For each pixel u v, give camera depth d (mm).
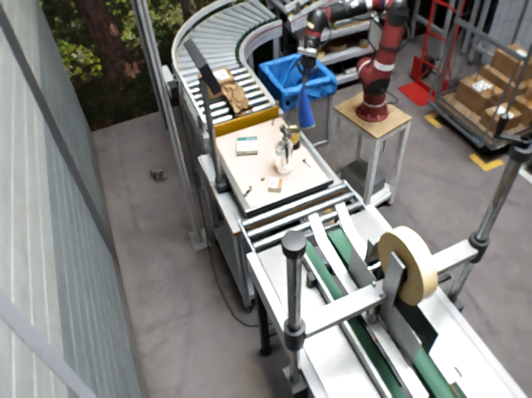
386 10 2052
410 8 4622
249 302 2569
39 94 2035
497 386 1448
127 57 3684
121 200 3350
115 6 3381
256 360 2425
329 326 1310
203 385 2343
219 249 2975
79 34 3399
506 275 2706
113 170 3596
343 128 3813
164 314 2654
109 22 3439
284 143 2097
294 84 3623
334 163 3048
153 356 2471
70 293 1458
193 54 1741
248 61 3359
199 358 2450
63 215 1743
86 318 1562
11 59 1689
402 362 1368
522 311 2531
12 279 991
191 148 3359
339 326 1636
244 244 2784
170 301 2715
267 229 1986
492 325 2483
